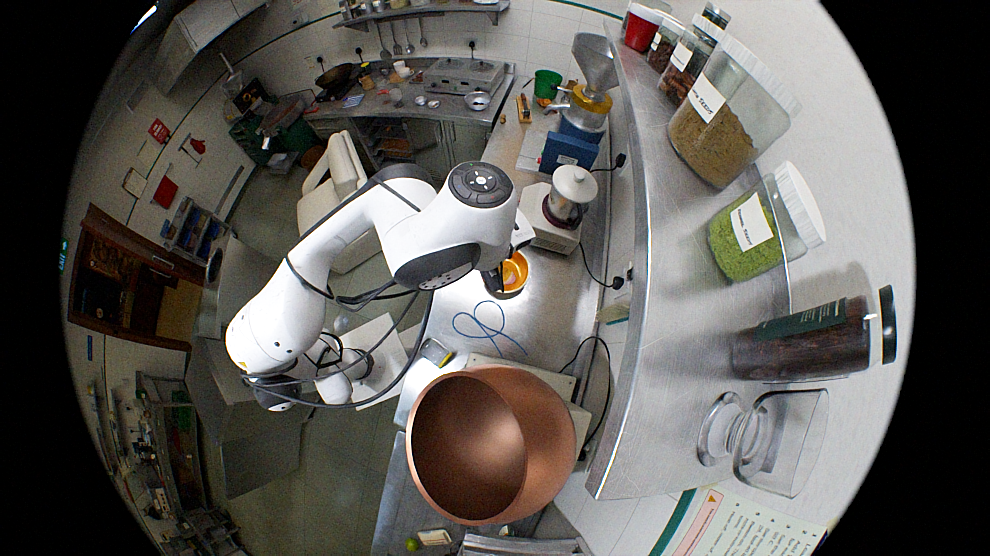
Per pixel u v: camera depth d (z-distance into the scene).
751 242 0.131
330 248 0.304
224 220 1.978
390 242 0.266
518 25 1.017
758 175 0.205
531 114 1.241
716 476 0.117
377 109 1.280
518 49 1.198
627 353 0.179
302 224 1.469
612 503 0.341
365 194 0.291
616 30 0.388
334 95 1.302
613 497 0.126
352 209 0.291
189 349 1.496
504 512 0.255
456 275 0.303
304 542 0.986
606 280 0.865
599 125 0.803
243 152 1.939
